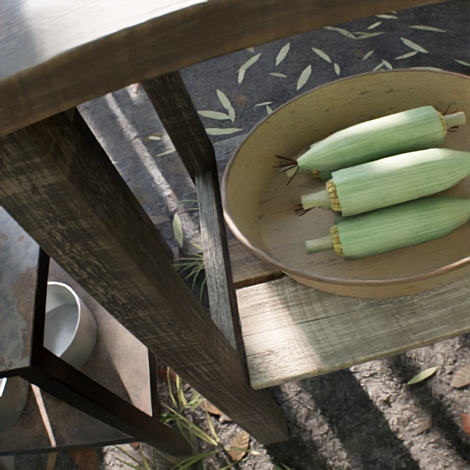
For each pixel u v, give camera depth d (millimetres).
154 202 1247
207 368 514
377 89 753
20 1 244
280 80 1385
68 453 923
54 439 795
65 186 278
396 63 1305
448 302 593
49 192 280
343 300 638
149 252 387
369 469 768
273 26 189
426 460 747
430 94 733
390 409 817
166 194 1251
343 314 627
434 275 529
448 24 1352
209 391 573
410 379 837
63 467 910
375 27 1423
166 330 434
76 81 197
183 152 825
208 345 484
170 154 1331
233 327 684
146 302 391
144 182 1298
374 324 607
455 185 665
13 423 826
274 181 774
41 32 206
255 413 670
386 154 643
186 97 752
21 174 265
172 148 1342
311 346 615
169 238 1169
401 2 184
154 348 461
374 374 862
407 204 619
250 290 684
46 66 189
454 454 737
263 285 683
